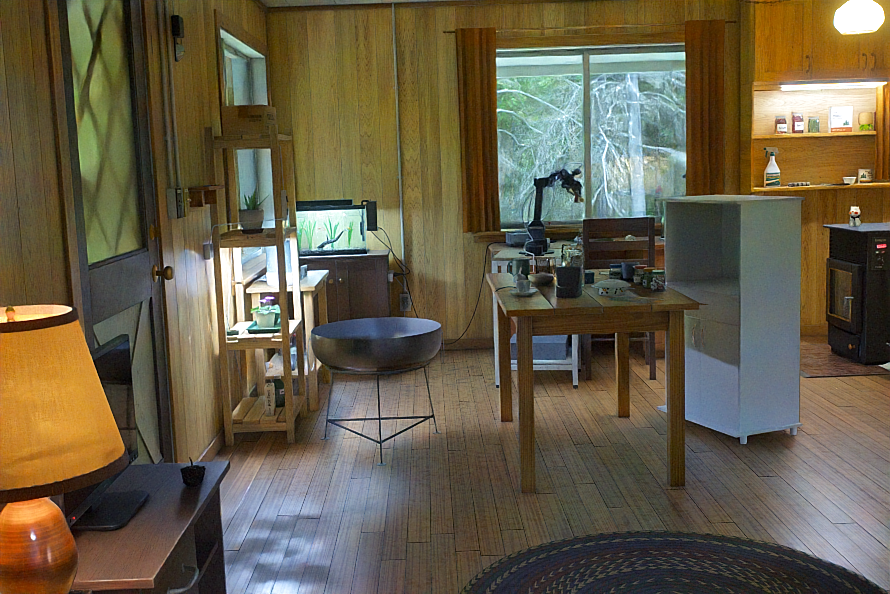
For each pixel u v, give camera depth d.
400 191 6.840
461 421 5.080
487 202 6.810
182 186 4.239
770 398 4.542
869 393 5.352
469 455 4.494
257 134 4.600
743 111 6.756
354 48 6.732
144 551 2.164
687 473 4.132
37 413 1.556
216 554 2.819
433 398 5.593
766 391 4.528
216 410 4.732
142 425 3.553
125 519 2.328
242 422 4.810
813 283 6.993
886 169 6.693
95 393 1.651
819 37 6.469
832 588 2.992
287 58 6.734
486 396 5.597
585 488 3.994
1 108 2.452
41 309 1.741
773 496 3.822
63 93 2.835
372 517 3.752
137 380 3.543
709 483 3.998
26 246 2.571
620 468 4.230
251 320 5.741
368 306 6.578
